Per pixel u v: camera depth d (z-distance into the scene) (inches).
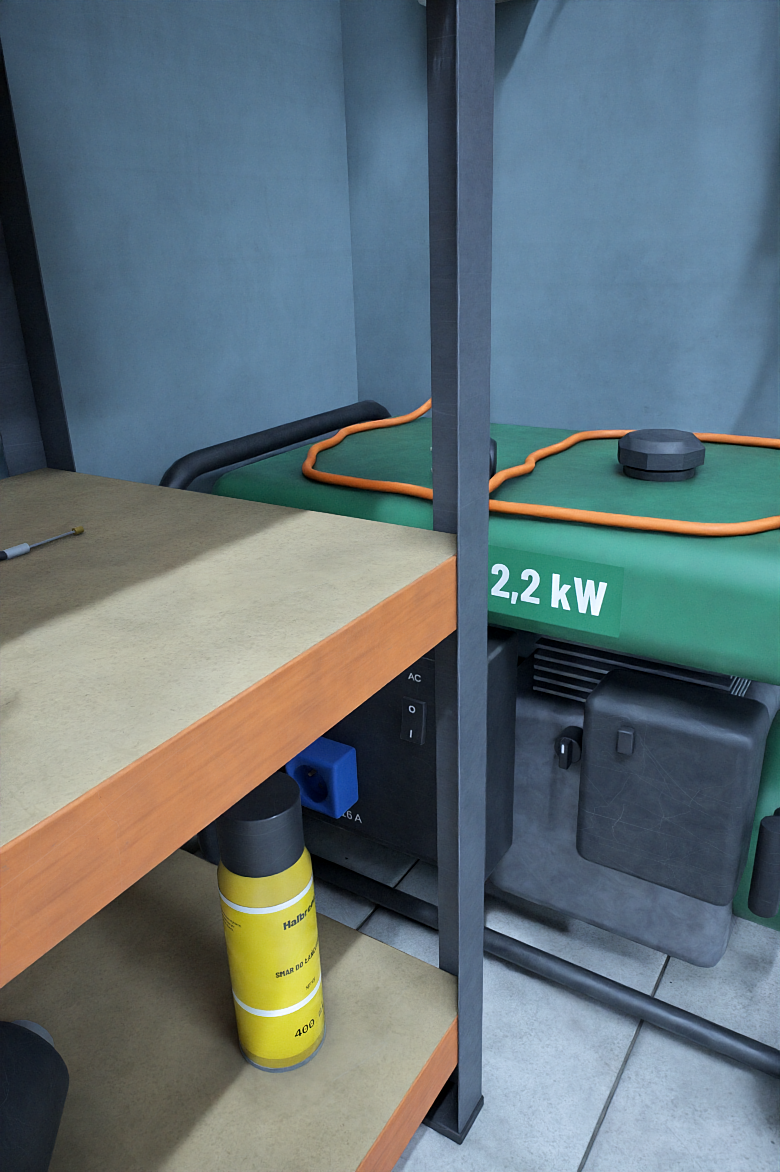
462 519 19.95
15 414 28.73
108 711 13.92
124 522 23.57
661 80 33.93
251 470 31.74
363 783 31.37
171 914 30.29
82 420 31.97
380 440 35.75
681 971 34.01
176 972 27.85
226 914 22.76
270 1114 23.19
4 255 27.41
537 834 32.65
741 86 32.56
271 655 15.62
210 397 37.37
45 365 28.31
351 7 39.74
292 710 15.65
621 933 32.15
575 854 31.98
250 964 22.91
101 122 30.42
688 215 35.03
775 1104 28.72
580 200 37.12
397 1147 23.63
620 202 36.27
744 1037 29.39
